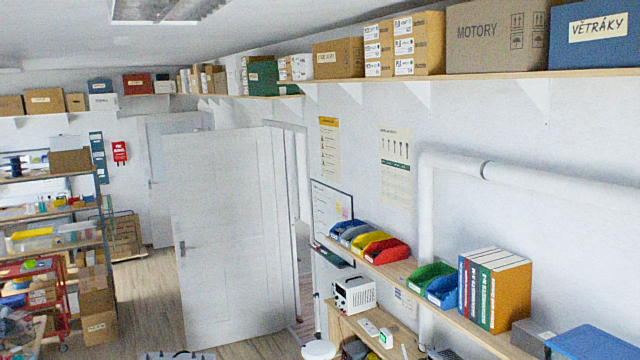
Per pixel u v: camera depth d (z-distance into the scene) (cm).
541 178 145.6
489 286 159.1
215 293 426.5
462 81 184.5
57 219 590.2
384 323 245.8
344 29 265.3
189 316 420.2
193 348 426.7
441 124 199.4
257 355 417.8
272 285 443.5
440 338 220.5
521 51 127.3
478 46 141.8
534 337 146.0
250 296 439.1
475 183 185.4
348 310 253.2
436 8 192.7
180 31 248.2
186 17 148.4
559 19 116.4
